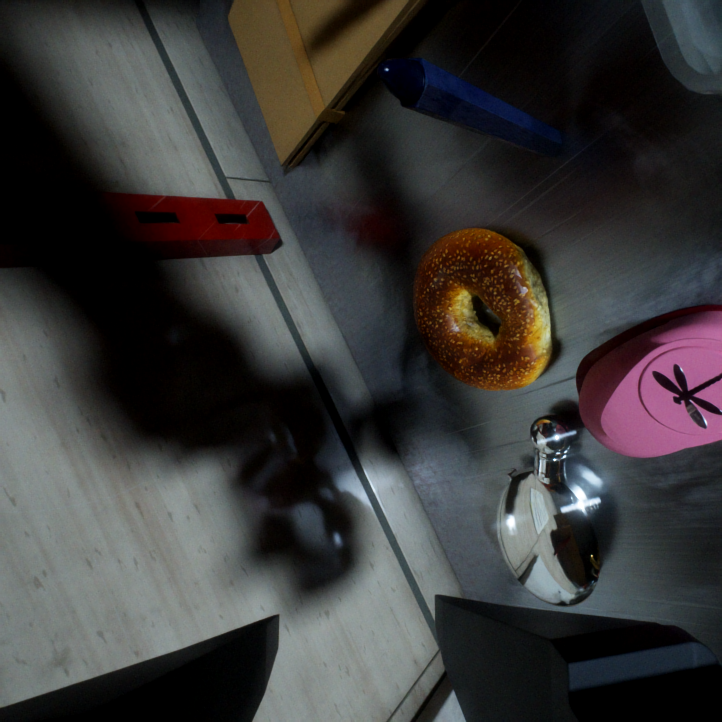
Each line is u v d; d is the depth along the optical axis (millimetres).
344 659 268
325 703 252
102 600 199
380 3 208
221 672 80
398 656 295
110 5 308
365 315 321
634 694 58
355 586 290
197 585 227
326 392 329
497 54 193
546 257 208
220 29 331
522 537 242
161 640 209
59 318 223
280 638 247
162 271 270
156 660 73
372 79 246
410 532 339
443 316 231
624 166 173
